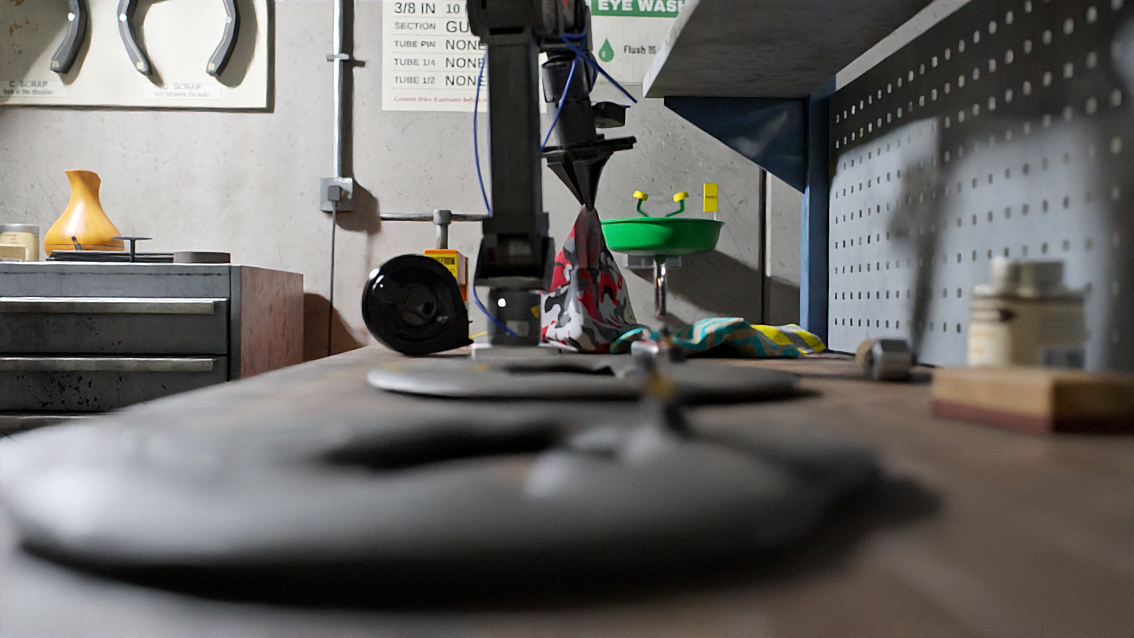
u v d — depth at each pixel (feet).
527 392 2.233
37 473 1.083
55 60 8.690
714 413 2.127
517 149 3.798
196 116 8.966
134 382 6.857
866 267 4.826
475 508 0.855
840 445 1.292
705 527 0.856
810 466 1.116
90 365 6.735
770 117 5.486
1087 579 0.845
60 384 6.837
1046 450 1.610
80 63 8.861
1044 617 0.740
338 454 1.269
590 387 2.241
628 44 9.100
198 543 0.783
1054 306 2.325
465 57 9.045
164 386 6.864
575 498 0.937
